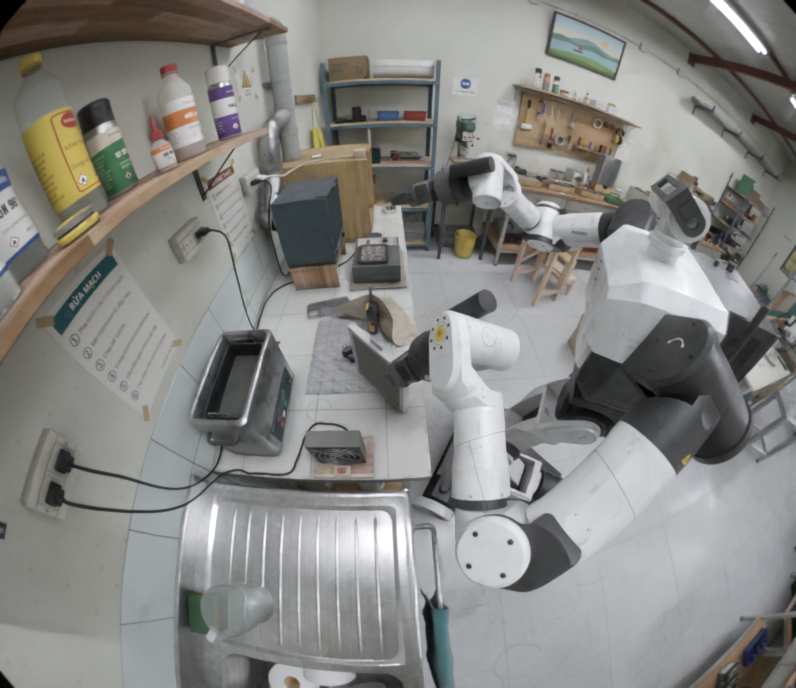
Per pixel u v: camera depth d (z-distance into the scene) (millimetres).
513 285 2395
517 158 2251
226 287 751
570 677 600
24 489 109
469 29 1269
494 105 1835
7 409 111
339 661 334
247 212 842
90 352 278
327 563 481
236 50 486
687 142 1660
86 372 269
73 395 237
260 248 978
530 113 1842
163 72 208
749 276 2591
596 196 1951
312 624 388
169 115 268
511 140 2104
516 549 200
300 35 919
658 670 447
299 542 504
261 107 779
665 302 242
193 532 457
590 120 1791
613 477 191
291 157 1028
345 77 1422
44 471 146
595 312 364
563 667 649
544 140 2045
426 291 2299
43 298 112
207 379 550
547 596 924
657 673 435
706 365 150
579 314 2184
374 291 1058
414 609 418
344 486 1169
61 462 172
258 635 350
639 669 503
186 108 280
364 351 681
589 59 1290
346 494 579
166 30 182
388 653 356
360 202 1135
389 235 1351
